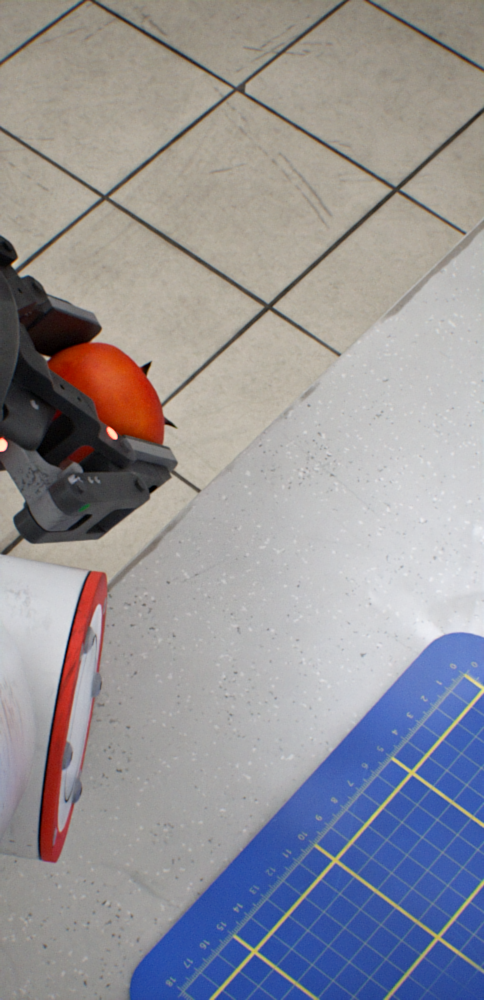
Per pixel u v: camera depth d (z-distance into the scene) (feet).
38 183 6.770
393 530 2.966
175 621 2.860
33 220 6.683
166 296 6.552
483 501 3.004
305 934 2.619
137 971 2.575
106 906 2.628
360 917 2.637
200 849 2.680
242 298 6.570
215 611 2.873
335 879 2.663
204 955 2.594
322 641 2.860
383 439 3.049
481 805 2.734
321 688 2.821
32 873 2.644
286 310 6.557
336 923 2.630
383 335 3.153
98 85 7.031
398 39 7.264
